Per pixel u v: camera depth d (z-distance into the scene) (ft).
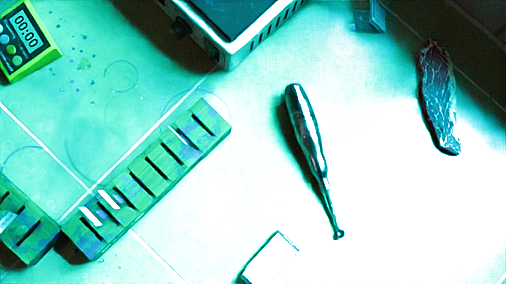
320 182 2.146
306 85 2.267
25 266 2.054
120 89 2.214
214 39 2.056
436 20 2.363
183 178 2.158
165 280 2.076
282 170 2.189
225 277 2.092
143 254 2.090
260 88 2.252
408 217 2.182
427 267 2.147
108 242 2.005
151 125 2.192
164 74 2.238
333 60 2.296
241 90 2.245
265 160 2.193
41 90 2.193
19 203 2.013
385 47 2.323
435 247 2.165
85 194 2.124
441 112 2.242
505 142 2.271
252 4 2.062
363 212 2.175
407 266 2.143
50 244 2.024
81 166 2.142
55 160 2.141
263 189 2.169
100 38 2.252
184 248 2.104
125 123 2.187
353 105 2.262
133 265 2.080
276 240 2.100
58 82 2.204
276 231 2.139
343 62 2.297
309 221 2.155
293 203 2.165
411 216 2.184
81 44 2.242
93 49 2.241
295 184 2.181
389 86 2.289
